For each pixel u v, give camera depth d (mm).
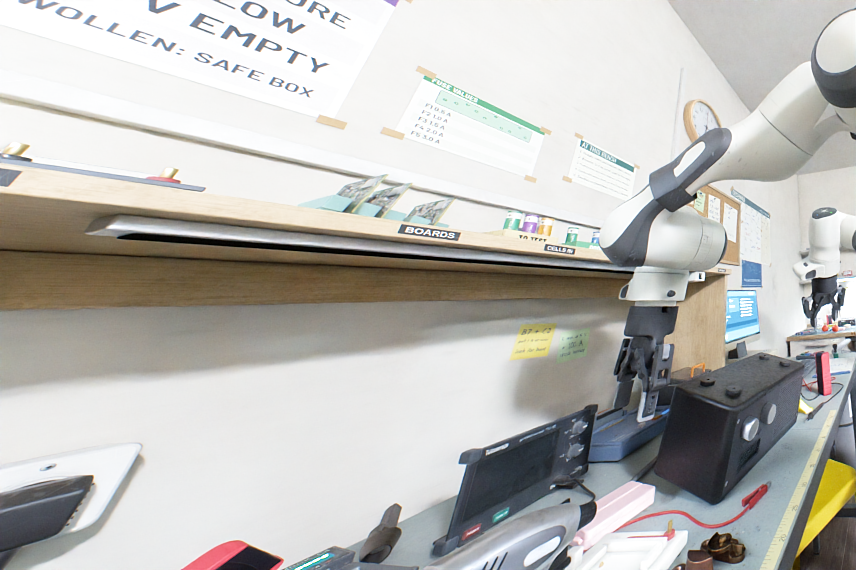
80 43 307
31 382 272
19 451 265
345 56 467
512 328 625
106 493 277
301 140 420
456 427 526
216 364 347
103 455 278
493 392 581
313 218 279
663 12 1317
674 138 1250
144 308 317
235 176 373
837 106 303
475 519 388
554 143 766
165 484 315
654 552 309
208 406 340
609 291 819
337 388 420
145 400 312
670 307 474
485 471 404
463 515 379
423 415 492
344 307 435
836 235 718
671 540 333
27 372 271
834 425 636
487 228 609
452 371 531
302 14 435
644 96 1120
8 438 262
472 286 547
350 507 416
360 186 367
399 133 510
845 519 1351
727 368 590
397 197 377
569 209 780
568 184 787
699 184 370
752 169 382
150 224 225
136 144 324
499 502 412
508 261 440
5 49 279
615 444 565
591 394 766
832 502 576
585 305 784
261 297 360
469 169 594
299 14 433
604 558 317
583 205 819
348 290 419
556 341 704
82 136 302
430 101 553
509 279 603
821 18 1523
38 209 202
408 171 505
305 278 389
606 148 920
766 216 2219
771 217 2330
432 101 556
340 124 453
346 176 453
